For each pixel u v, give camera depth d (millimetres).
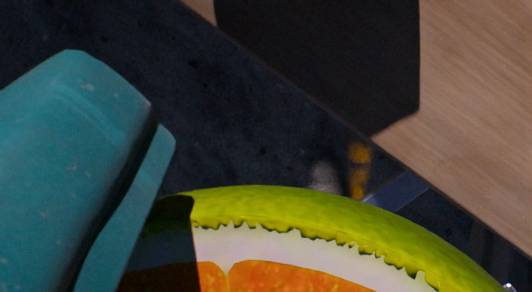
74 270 53
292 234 74
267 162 1167
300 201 77
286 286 75
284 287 75
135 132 66
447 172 384
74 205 56
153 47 1133
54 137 58
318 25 370
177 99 1153
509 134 375
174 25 1120
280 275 75
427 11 362
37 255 51
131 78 1151
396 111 378
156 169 66
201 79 1140
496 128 375
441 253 79
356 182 1161
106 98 65
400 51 369
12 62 1162
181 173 1187
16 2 1135
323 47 373
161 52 1134
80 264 54
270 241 74
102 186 59
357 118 381
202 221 73
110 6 1122
